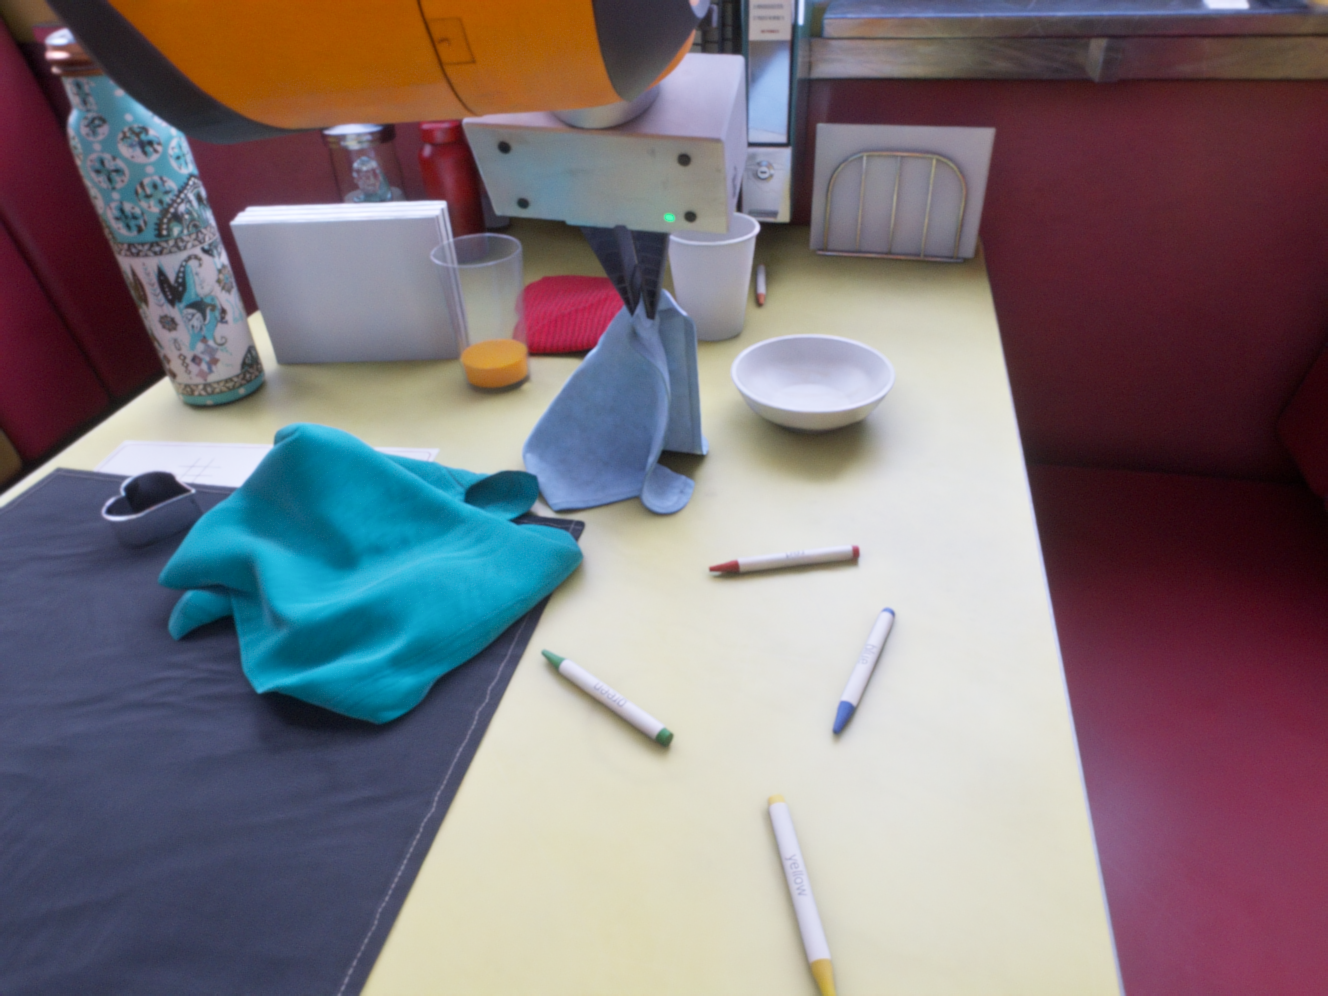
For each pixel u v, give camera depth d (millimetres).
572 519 576
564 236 1011
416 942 356
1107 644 864
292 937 358
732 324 776
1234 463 1095
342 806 407
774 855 380
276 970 347
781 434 653
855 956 344
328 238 710
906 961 342
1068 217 967
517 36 230
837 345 693
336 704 442
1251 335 1000
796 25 773
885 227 907
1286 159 892
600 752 427
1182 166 915
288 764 427
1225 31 759
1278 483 1067
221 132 268
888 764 416
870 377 670
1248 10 752
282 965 349
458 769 421
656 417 590
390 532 545
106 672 481
